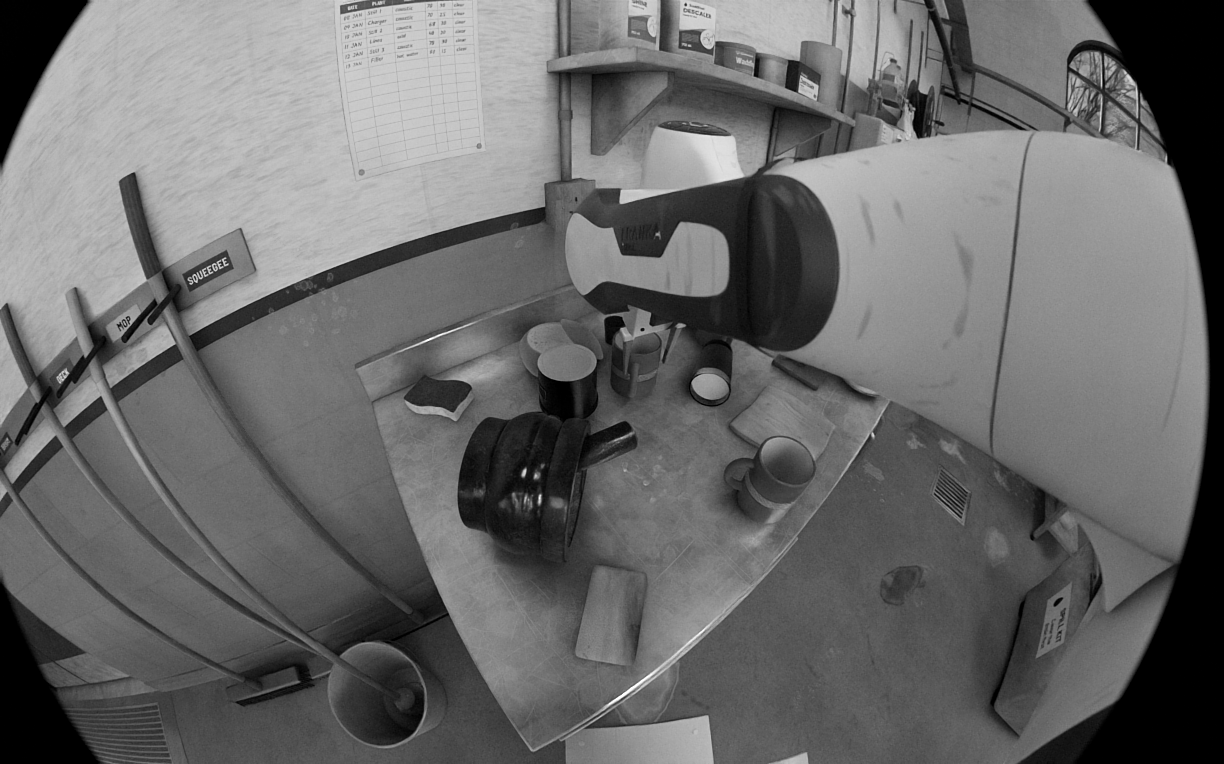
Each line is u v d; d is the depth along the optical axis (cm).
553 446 35.3
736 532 43.5
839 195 8.4
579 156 61.3
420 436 55.5
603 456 40.6
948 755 38.1
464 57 39.7
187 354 32.7
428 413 58.8
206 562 50.0
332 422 59.8
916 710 61.1
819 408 60.2
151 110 14.9
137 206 19.2
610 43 38.9
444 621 105.3
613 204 22.2
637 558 41.5
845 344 9.7
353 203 43.7
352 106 35.3
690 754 70.8
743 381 65.8
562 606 36.9
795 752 65.2
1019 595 75.2
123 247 20.8
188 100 18.7
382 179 44.4
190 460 41.4
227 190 30.1
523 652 32.7
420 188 48.8
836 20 66.5
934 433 163.7
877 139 102.4
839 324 9.5
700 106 68.6
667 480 50.1
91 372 19.2
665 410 60.4
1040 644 38.9
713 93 68.1
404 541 90.1
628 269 19.4
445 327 64.7
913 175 6.7
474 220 57.3
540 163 57.9
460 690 87.3
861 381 10.5
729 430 56.9
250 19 17.9
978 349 5.7
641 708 85.1
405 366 61.7
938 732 49.0
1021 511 109.3
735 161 26.6
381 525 81.6
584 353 55.6
